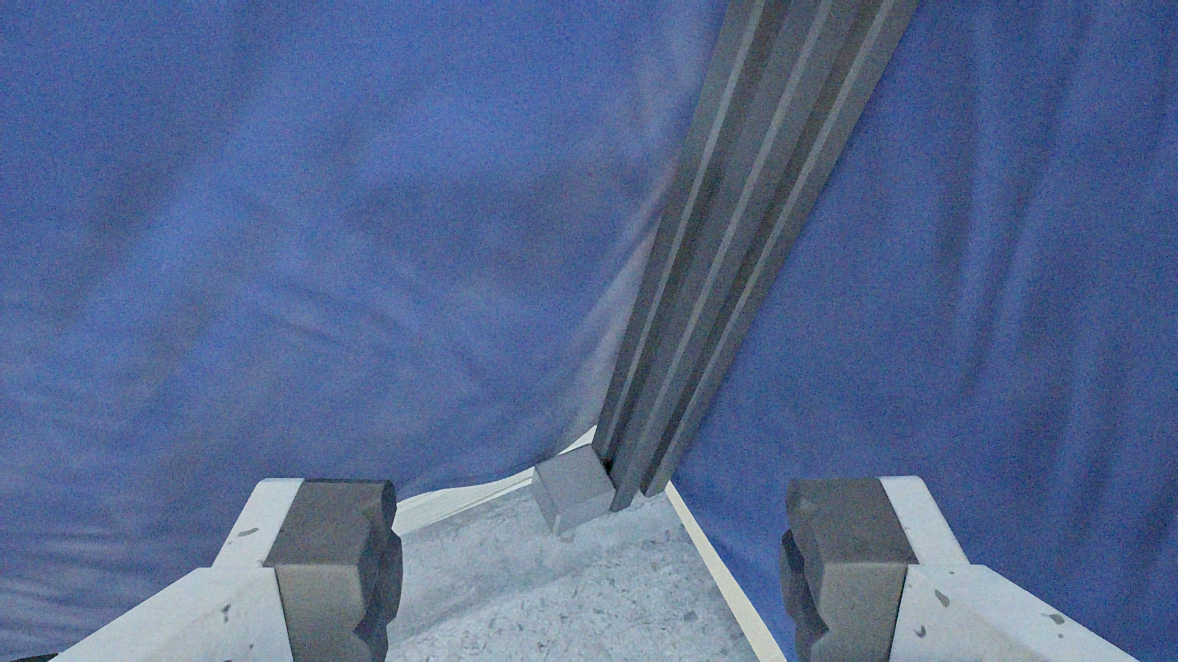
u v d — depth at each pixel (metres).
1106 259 0.192
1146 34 0.168
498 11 0.199
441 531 0.412
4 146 0.169
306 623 0.093
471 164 0.239
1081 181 0.190
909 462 0.276
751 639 1.273
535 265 0.288
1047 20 0.183
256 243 0.230
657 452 0.400
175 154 0.195
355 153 0.222
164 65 0.177
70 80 0.168
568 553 0.414
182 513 0.308
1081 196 0.192
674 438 0.379
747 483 0.371
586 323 0.341
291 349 0.275
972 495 0.256
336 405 0.316
